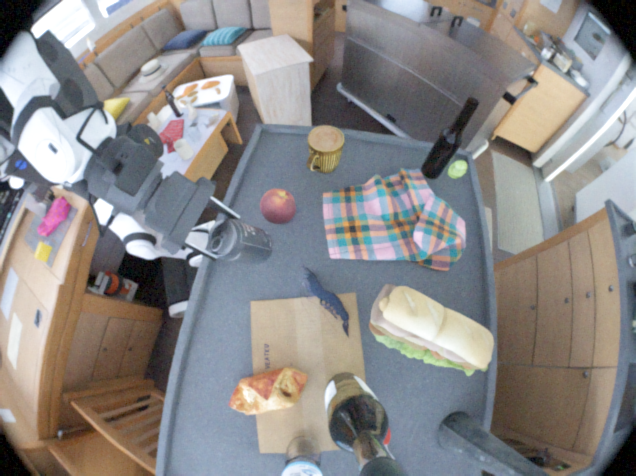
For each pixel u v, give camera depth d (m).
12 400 0.356
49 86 0.129
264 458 0.334
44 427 0.386
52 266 0.609
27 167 0.283
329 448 0.340
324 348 0.407
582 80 0.895
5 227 0.566
